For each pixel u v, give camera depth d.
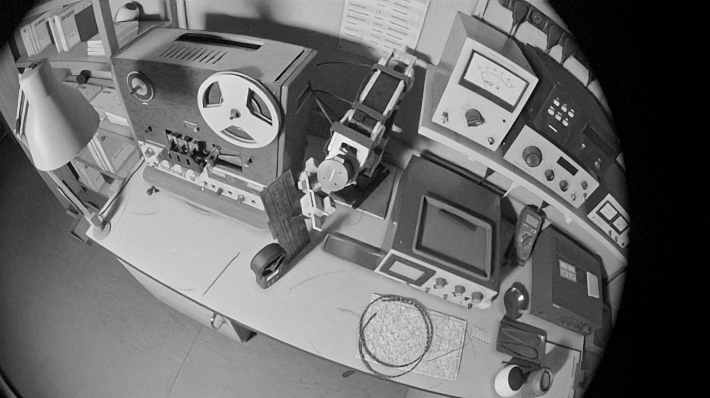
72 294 1.480
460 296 0.745
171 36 0.603
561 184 0.447
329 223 0.906
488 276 0.662
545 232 0.825
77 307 1.446
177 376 1.342
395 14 0.618
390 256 0.712
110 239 0.830
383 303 0.788
